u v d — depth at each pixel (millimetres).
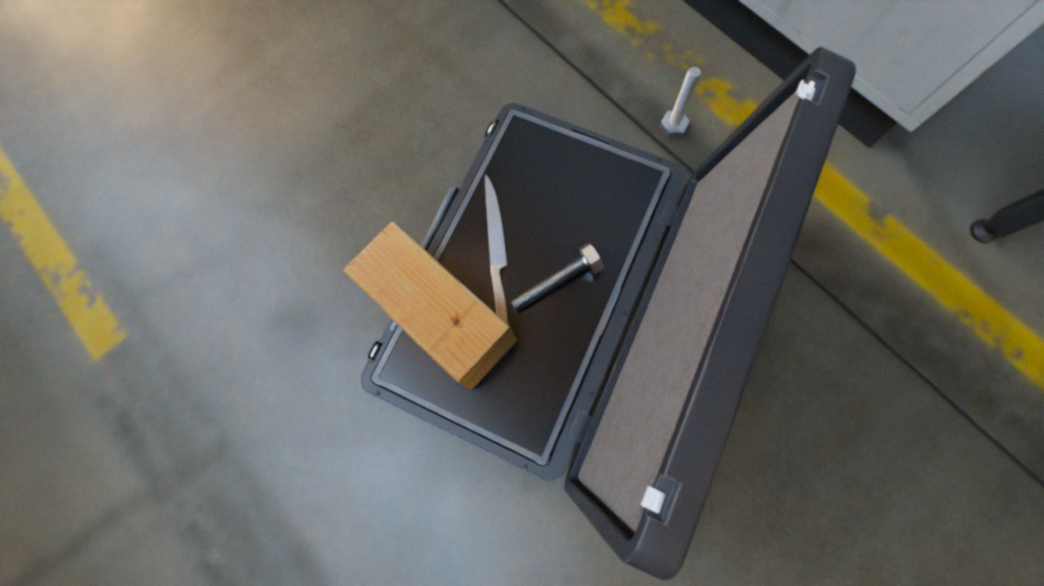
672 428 412
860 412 683
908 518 648
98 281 791
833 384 694
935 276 723
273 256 786
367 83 856
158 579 677
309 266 778
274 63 876
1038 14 495
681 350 473
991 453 661
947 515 646
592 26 861
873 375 694
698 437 379
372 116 839
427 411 671
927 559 635
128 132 857
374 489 691
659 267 703
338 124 839
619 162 741
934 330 705
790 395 693
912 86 639
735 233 475
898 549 639
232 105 859
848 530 648
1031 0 492
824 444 675
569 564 655
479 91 840
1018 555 631
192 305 772
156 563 682
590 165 742
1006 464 657
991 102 787
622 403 580
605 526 438
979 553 633
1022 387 680
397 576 662
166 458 716
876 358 699
